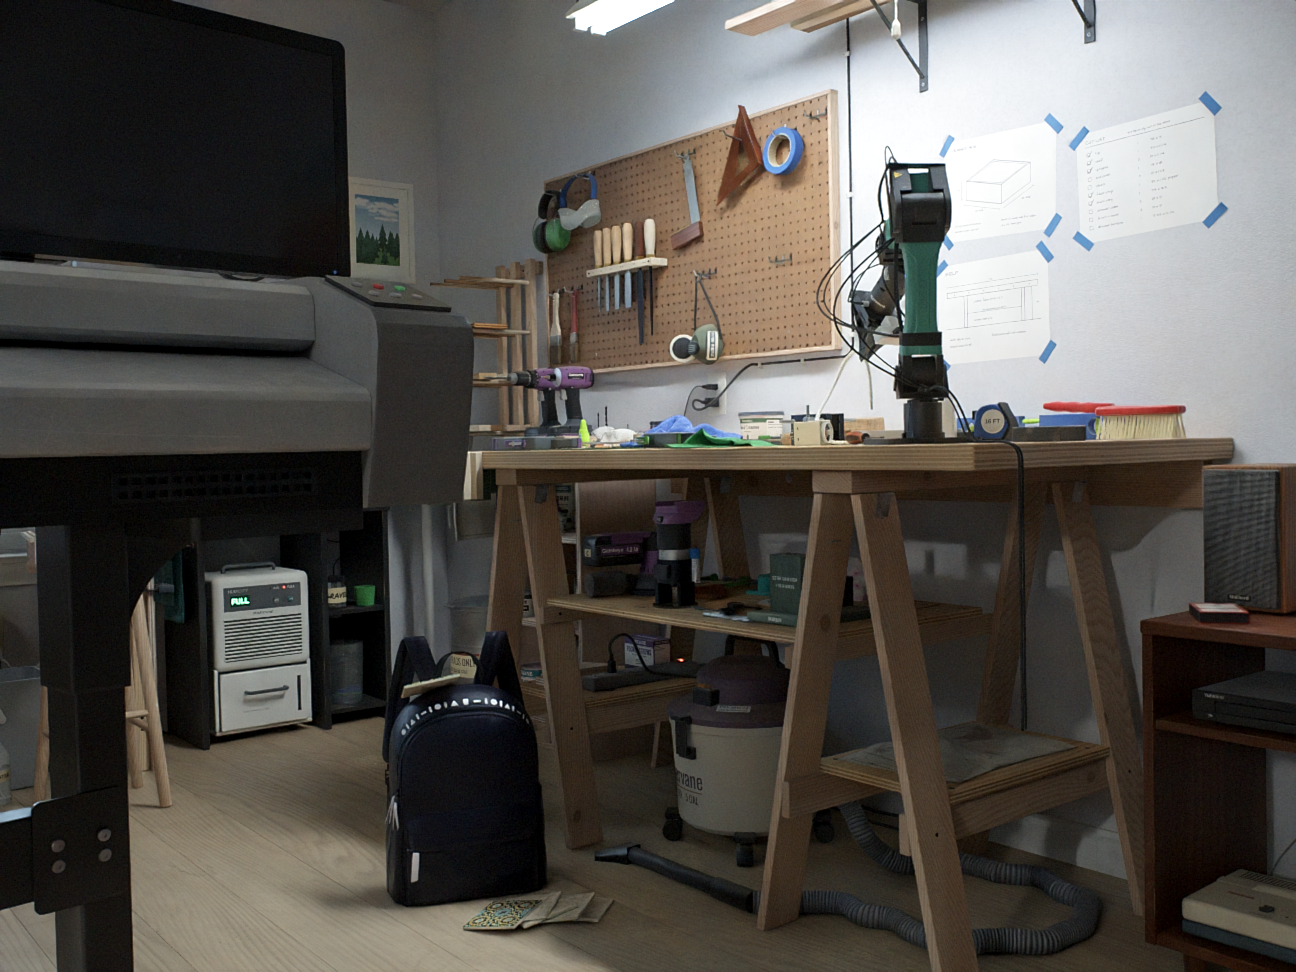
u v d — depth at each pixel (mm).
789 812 2145
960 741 2312
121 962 991
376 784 3234
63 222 1156
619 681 2910
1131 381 2400
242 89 1282
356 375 952
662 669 2990
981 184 2653
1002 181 2612
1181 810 1989
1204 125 2270
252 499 887
